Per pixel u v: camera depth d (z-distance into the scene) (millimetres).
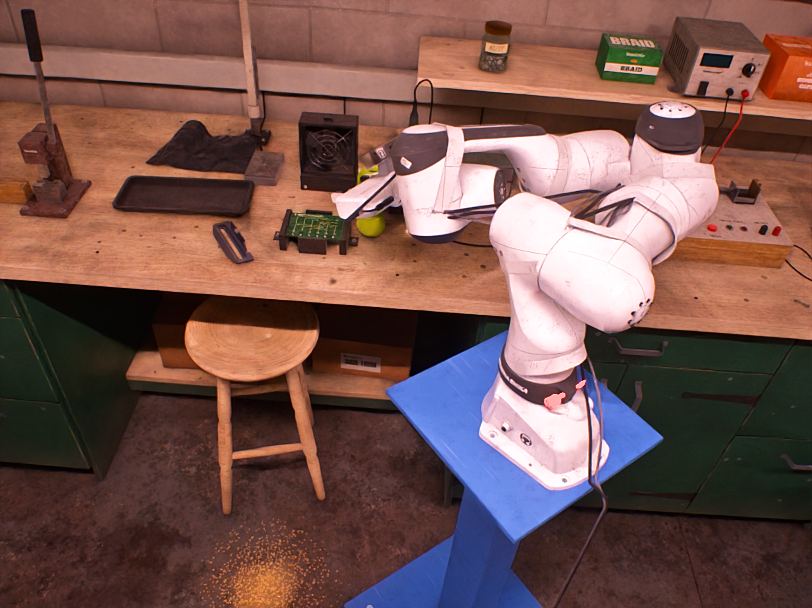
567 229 860
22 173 1622
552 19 1686
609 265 816
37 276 1380
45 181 1504
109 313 1971
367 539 1928
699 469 1797
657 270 1487
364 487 2056
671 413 1642
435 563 1872
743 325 1384
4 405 1746
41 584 1765
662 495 1885
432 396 1141
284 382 2142
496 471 1036
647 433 1109
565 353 950
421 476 2098
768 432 1677
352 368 2158
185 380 2124
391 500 2028
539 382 989
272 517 1961
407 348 2068
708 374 1541
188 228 1495
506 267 925
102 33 1759
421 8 1683
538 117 1871
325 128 1553
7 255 1387
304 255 1448
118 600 1749
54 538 1864
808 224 1672
